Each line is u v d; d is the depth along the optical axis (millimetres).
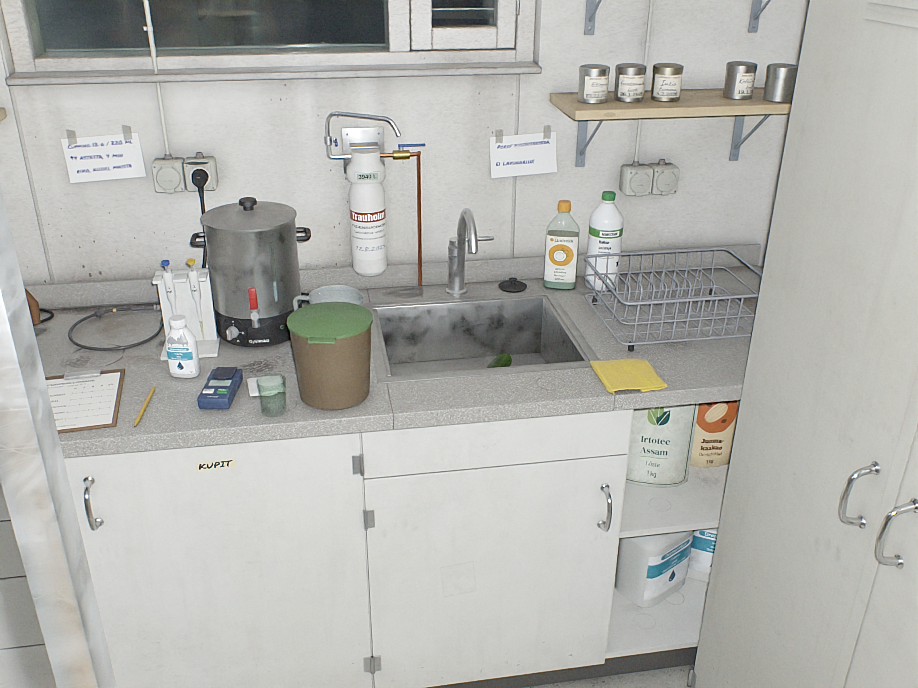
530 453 1838
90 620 472
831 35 1335
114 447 1614
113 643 1869
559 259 2211
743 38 2152
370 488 1807
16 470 413
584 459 1870
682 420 2115
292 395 1749
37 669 1865
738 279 2128
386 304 2155
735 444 1744
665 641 2206
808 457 1483
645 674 2286
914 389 1200
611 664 2263
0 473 412
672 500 2142
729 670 1845
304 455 1744
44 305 2121
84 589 465
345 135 2085
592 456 1869
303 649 1969
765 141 2283
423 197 2190
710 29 2128
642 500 2141
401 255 2248
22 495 419
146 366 1857
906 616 1257
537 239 2294
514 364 2216
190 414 1681
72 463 1664
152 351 1921
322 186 2134
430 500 1847
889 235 1234
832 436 1408
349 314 1681
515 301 2196
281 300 1910
